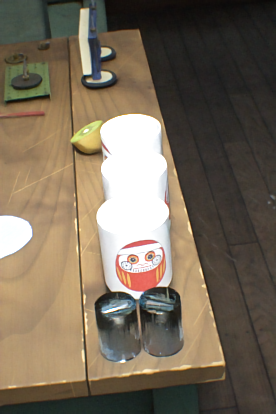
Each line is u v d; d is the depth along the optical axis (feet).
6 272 3.014
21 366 2.591
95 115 4.022
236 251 7.017
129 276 2.721
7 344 2.684
